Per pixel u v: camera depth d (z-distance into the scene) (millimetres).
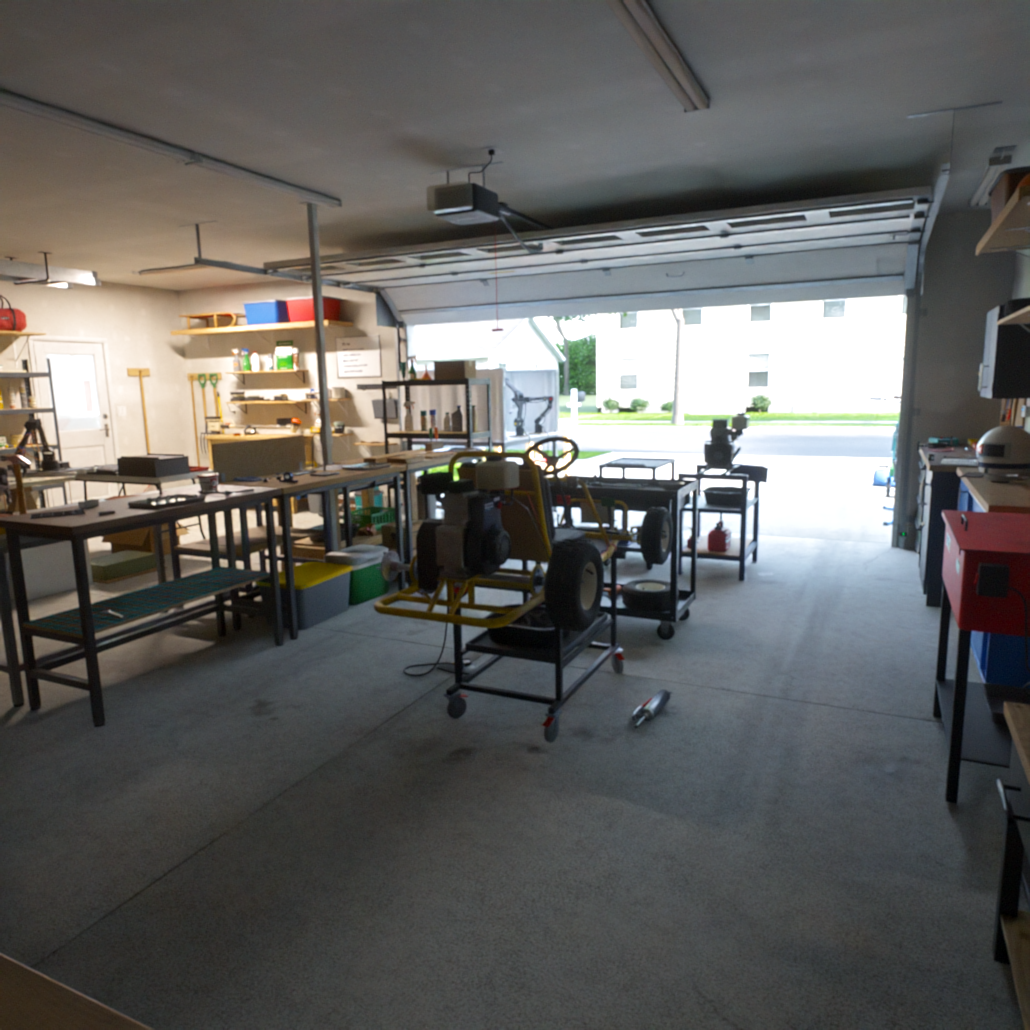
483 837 2437
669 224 4909
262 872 2282
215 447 4737
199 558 6572
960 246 5932
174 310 9530
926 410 6213
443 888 2193
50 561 5466
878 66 3103
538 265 6461
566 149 4120
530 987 1827
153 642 4395
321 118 3572
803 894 2137
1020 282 5512
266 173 4463
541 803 2627
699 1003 1770
